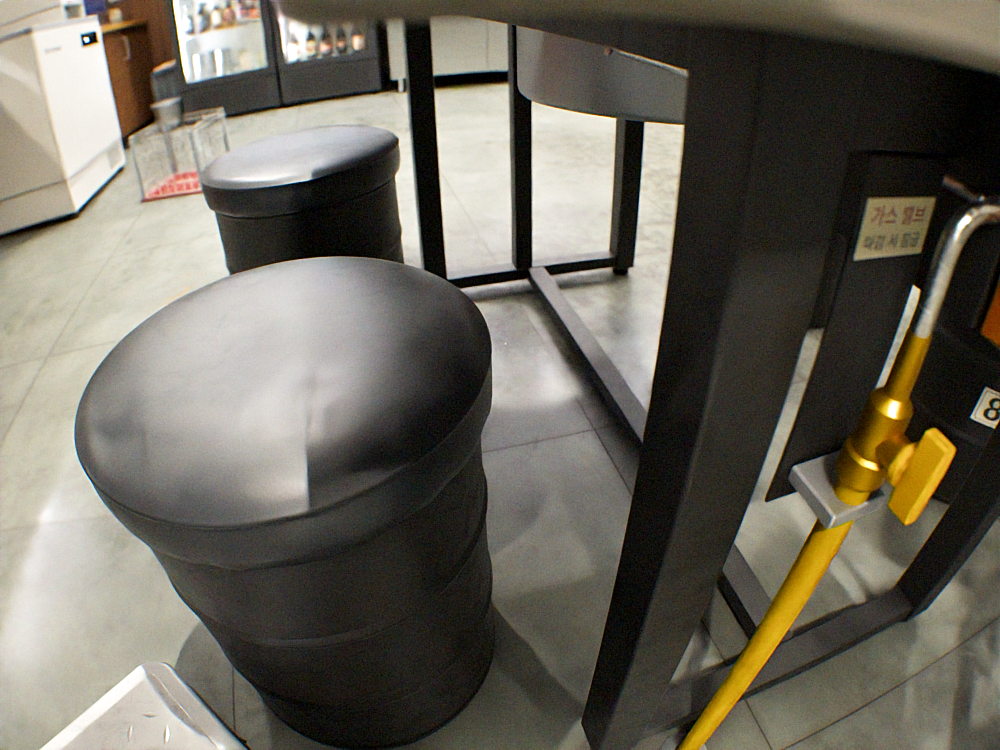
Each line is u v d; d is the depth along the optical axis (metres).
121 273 1.609
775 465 0.929
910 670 0.604
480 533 0.514
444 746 0.589
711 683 0.589
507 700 0.637
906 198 0.225
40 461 0.949
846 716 0.573
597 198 1.900
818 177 0.199
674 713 0.564
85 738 0.401
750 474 0.296
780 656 0.606
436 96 3.434
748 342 0.239
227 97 3.341
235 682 0.641
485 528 0.561
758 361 0.247
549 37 0.582
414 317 0.464
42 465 0.941
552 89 0.615
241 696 0.626
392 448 0.357
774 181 0.196
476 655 0.603
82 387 1.142
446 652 0.529
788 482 0.327
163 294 1.474
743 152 0.192
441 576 0.464
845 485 0.284
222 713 0.604
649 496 0.331
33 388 1.142
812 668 0.634
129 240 1.828
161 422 0.369
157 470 0.335
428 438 0.370
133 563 0.779
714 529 0.318
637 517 0.353
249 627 0.410
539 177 2.078
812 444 0.311
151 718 0.430
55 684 0.598
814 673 0.628
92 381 0.418
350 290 0.504
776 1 0.099
